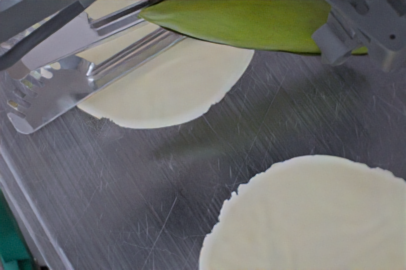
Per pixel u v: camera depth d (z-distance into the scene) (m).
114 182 0.564
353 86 0.594
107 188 0.562
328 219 0.553
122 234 0.549
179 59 0.601
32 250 1.449
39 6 0.355
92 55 0.602
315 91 0.593
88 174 0.566
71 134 0.578
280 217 0.554
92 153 0.572
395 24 0.425
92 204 0.558
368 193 0.561
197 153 0.573
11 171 0.603
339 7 0.431
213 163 0.570
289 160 0.570
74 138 0.577
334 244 0.547
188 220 0.553
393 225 0.552
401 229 0.551
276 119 0.584
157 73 0.597
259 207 0.557
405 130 0.581
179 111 0.585
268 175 0.566
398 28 0.424
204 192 0.561
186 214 0.555
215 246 0.546
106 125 0.581
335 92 0.592
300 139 0.578
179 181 0.565
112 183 0.564
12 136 0.577
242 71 0.598
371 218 0.554
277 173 0.566
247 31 0.510
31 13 0.356
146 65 0.599
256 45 0.518
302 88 0.593
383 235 0.549
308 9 0.527
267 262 0.541
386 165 0.570
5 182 0.629
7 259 1.207
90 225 0.552
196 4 0.500
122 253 0.544
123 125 0.580
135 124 0.580
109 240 0.548
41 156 0.571
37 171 0.567
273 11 0.516
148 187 0.563
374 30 0.425
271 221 0.553
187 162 0.570
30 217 0.617
